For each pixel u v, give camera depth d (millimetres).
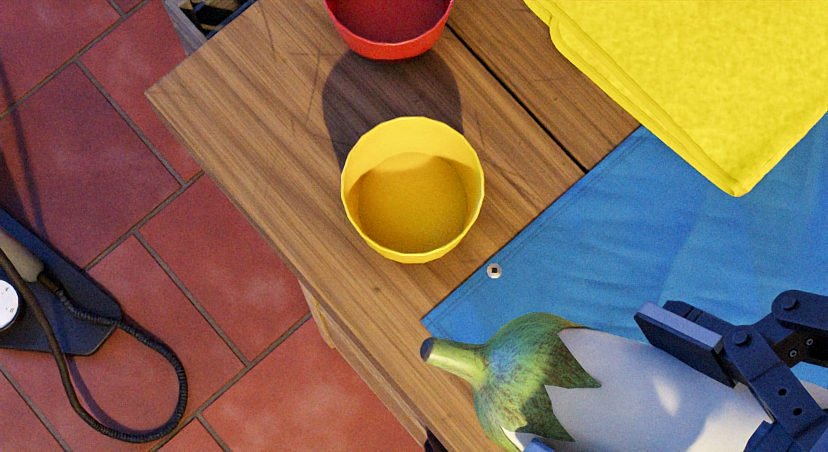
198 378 1639
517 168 786
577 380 450
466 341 760
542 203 781
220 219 1687
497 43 804
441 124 745
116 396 1633
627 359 458
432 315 764
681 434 445
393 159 784
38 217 1687
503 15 809
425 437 1388
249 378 1639
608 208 779
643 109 790
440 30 783
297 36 805
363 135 743
